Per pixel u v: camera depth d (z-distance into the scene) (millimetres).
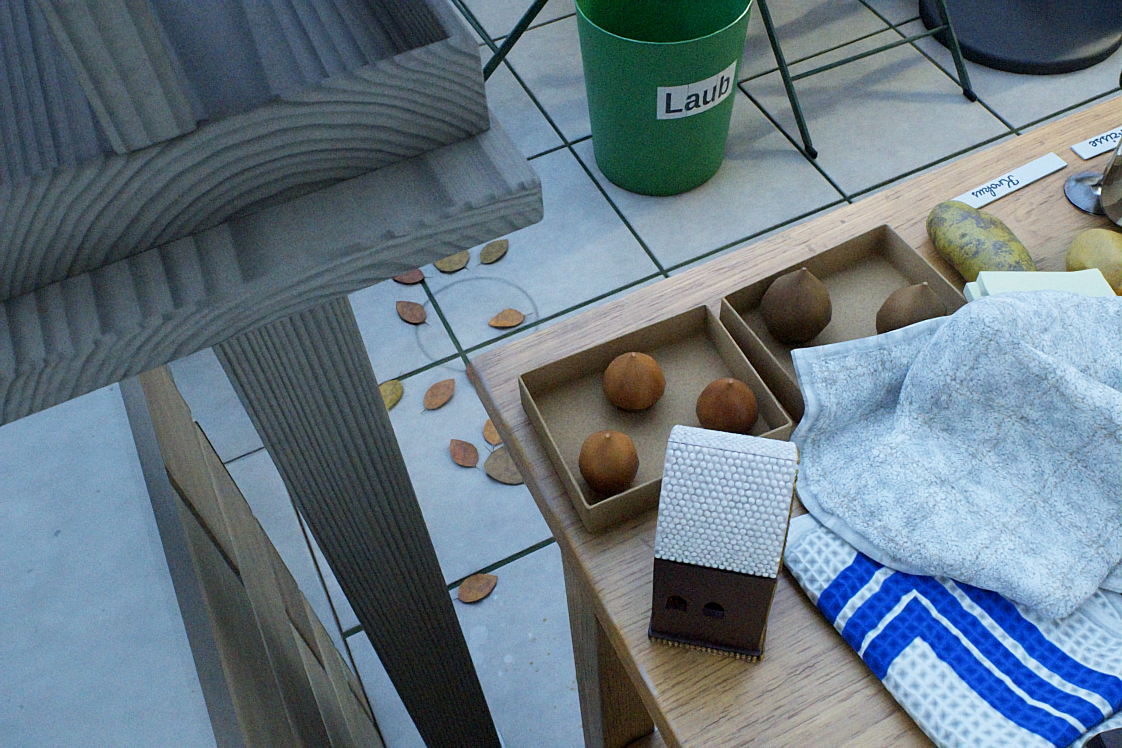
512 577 1504
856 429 610
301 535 1563
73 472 569
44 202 287
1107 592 541
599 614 583
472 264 1882
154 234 311
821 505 571
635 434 621
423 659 846
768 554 453
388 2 370
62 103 345
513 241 1911
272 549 1027
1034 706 492
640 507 585
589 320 680
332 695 1011
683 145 1854
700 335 664
